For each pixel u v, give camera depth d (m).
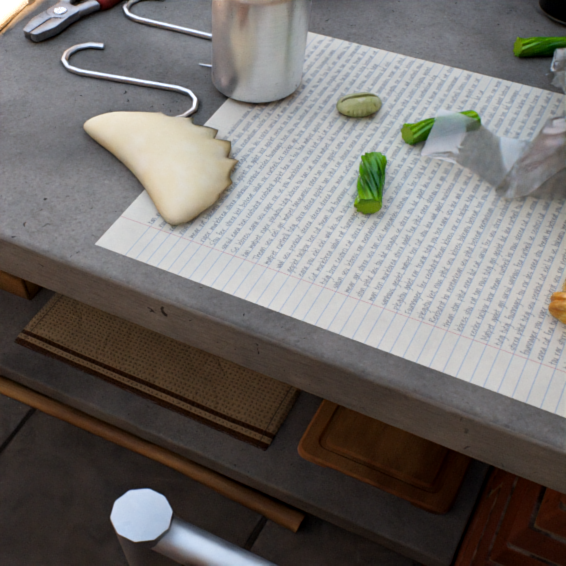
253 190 0.551
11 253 0.545
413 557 0.913
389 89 0.620
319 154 0.573
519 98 0.608
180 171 0.534
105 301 0.536
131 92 0.628
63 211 0.544
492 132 0.583
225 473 0.988
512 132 0.583
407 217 0.530
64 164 0.575
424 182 0.551
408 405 0.456
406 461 0.940
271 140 0.585
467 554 0.830
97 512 1.218
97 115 0.611
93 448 1.288
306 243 0.518
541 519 0.613
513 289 0.488
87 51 0.666
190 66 0.648
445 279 0.494
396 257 0.507
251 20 0.538
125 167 0.571
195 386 1.030
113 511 0.451
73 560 1.171
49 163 0.576
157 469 1.261
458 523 0.908
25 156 0.582
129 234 0.528
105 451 1.284
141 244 0.521
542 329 0.468
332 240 0.519
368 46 0.659
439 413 0.446
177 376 1.041
